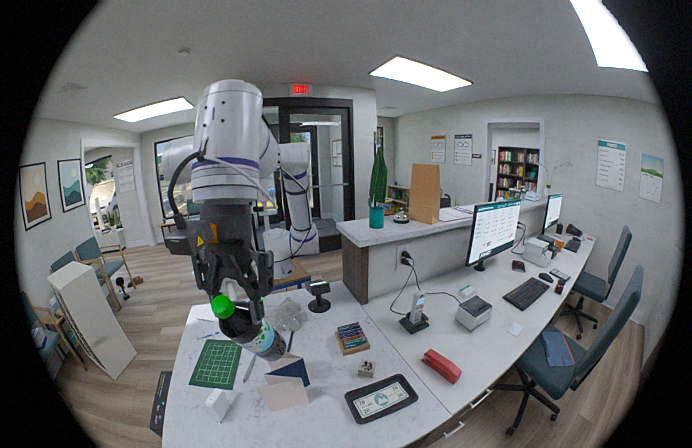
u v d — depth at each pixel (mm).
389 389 540
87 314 695
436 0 783
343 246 1091
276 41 1314
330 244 3317
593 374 675
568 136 1634
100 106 1125
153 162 3249
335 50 1595
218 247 265
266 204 2562
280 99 2410
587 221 1581
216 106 218
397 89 2782
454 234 1152
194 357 597
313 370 624
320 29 1215
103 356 721
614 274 844
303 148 880
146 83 1263
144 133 2976
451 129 3513
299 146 882
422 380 562
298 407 483
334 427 425
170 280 2337
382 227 1010
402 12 974
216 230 237
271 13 922
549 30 636
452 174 3727
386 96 3187
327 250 3325
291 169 917
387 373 606
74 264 800
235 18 877
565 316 1402
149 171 3254
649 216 722
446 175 3874
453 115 3384
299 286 1649
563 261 1141
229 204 245
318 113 2709
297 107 2579
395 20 1083
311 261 3040
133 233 3358
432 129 3965
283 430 402
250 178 238
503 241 1123
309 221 1175
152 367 1036
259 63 1675
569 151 1675
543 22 594
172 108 2212
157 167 3384
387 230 980
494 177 5276
